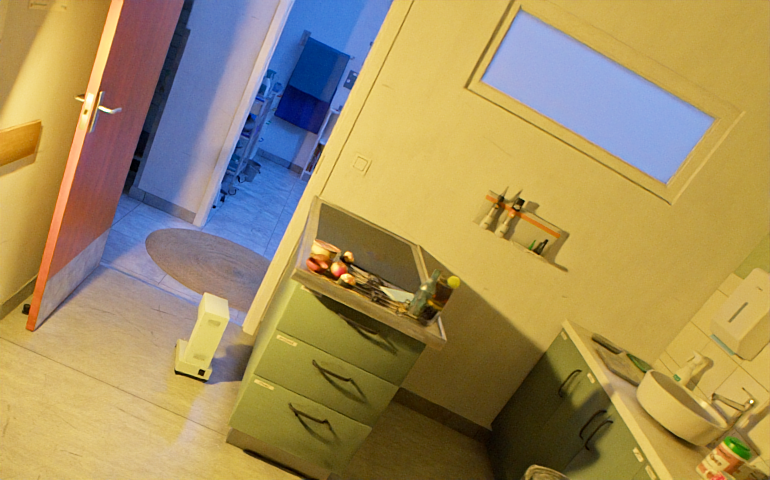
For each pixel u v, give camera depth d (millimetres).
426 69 2765
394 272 2651
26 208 2575
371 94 2875
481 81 2781
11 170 2257
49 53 2083
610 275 3124
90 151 2509
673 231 2934
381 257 2752
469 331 3461
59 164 2699
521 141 2858
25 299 3091
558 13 2553
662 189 2863
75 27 2175
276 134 7472
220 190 5457
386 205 3165
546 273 3192
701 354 2985
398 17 2654
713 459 2220
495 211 2996
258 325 3681
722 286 3006
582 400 2880
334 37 6730
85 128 2334
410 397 3758
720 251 2936
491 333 3441
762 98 2554
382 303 2280
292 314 2367
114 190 3197
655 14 2465
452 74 2755
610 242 3032
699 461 2394
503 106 2812
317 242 2412
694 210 2859
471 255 3223
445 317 3444
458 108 2834
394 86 2835
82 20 2201
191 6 4791
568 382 3062
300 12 6644
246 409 2640
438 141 2938
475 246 3192
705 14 2434
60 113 2436
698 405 2622
